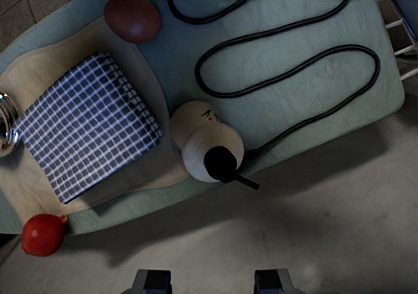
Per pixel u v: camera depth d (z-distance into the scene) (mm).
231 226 728
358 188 660
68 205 524
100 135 416
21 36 438
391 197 583
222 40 444
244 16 434
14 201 523
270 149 495
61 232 502
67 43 440
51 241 479
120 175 507
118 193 516
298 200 716
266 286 132
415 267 410
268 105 474
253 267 574
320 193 705
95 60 392
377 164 709
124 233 896
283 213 694
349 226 566
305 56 451
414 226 486
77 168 430
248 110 476
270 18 435
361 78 460
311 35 442
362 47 440
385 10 1228
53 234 483
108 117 406
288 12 432
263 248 613
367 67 455
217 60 453
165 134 485
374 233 520
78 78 389
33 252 470
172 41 444
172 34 441
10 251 1066
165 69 457
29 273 865
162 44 446
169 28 439
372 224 542
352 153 804
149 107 473
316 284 476
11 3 1201
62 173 436
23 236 470
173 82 463
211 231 741
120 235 893
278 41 445
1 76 453
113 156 419
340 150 846
